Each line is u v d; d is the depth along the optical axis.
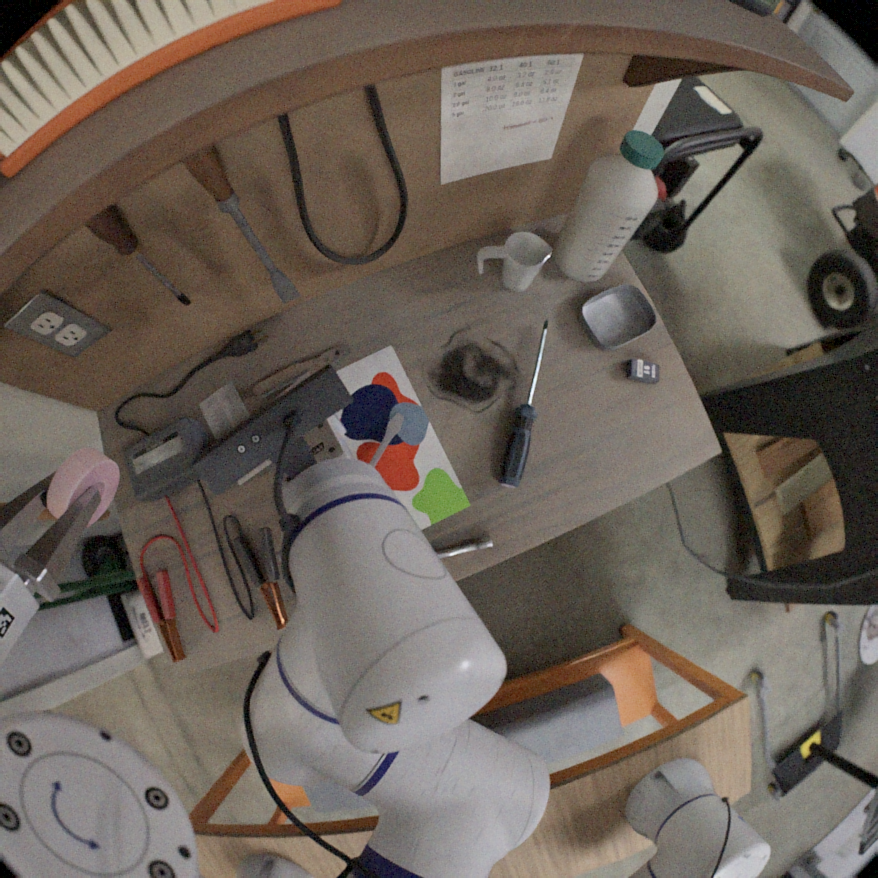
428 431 0.503
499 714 1.030
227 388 0.510
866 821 0.434
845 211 1.475
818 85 0.115
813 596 0.835
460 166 0.378
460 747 0.251
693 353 1.346
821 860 0.864
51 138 0.089
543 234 0.536
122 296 0.340
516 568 1.264
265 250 0.364
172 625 0.461
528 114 0.325
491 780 0.239
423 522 0.490
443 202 0.432
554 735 0.963
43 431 0.476
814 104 1.605
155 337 0.434
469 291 0.525
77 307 0.312
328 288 0.517
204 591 0.476
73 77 0.071
